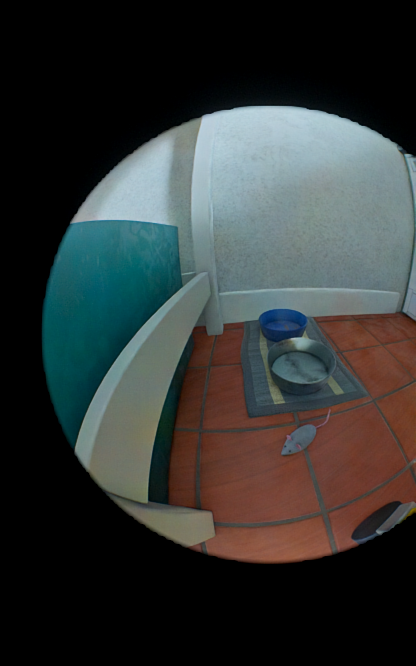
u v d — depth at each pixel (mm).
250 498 127
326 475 151
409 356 347
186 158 208
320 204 358
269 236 401
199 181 226
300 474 157
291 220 381
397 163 208
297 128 177
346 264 472
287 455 184
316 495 127
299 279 482
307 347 353
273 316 487
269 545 61
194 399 264
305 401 259
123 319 124
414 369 302
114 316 108
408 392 247
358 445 182
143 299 167
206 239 312
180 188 270
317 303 518
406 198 315
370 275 502
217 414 242
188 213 322
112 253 90
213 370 332
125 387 74
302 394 269
